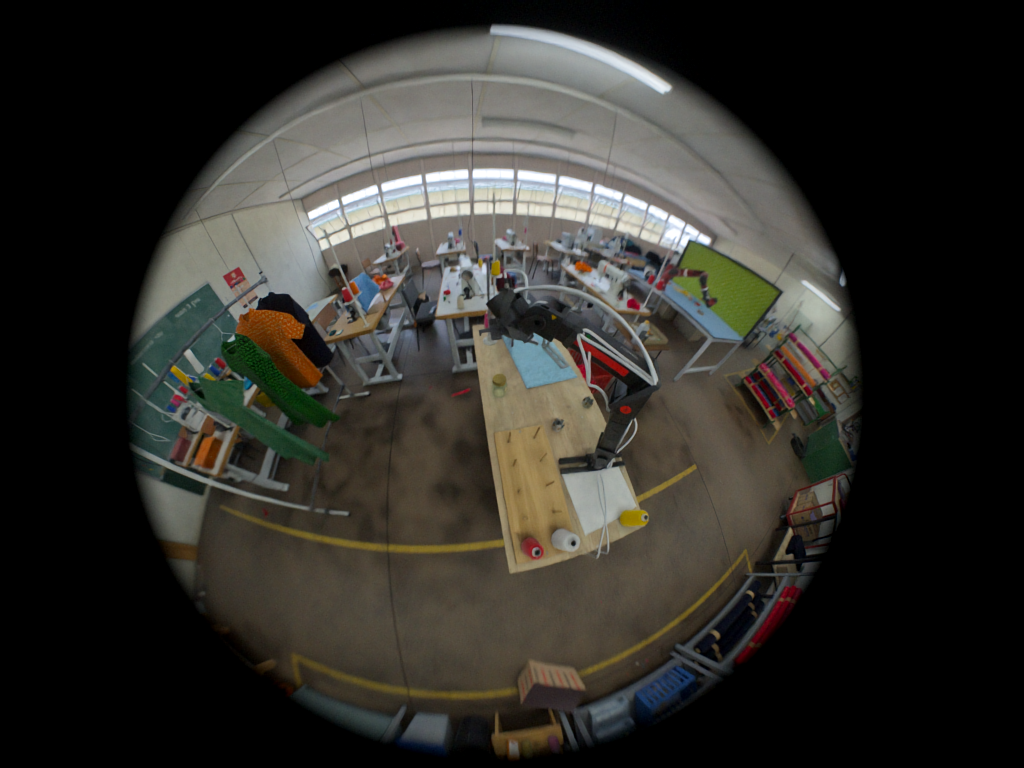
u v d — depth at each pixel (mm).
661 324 2825
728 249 3242
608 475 594
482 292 1499
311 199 2159
